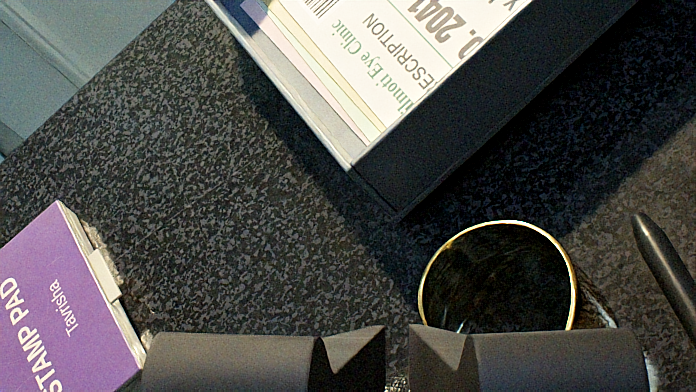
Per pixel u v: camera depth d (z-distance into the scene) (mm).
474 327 517
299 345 170
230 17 627
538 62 538
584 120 539
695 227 488
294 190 601
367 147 526
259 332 571
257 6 654
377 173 532
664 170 508
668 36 537
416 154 536
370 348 220
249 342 171
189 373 168
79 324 606
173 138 658
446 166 546
